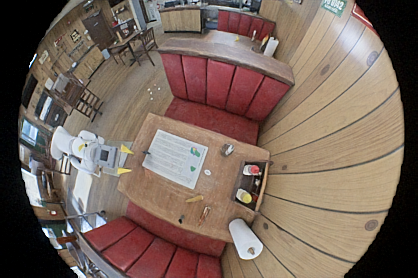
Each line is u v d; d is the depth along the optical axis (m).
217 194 0.670
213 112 1.213
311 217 0.233
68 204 0.877
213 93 1.020
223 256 0.688
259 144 1.091
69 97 0.893
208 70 0.805
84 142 0.239
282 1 0.846
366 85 0.098
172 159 0.741
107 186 1.251
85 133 0.430
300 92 0.554
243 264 0.396
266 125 1.047
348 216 0.093
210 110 1.220
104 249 0.267
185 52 0.704
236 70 0.729
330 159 0.256
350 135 0.183
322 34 0.278
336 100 0.261
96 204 1.099
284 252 0.237
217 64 0.729
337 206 0.152
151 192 0.655
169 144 0.777
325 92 0.330
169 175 0.702
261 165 0.620
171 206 0.631
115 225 0.570
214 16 2.084
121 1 1.254
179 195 0.660
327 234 0.127
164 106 1.756
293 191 0.400
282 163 0.584
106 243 0.327
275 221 0.414
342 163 0.196
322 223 0.173
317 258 0.093
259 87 0.796
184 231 0.796
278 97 0.784
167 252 0.584
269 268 0.229
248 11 1.774
